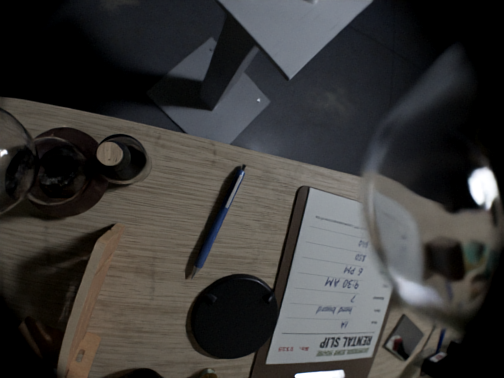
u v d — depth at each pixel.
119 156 0.143
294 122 1.301
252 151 0.278
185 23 1.102
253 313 0.272
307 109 1.325
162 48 1.074
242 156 0.274
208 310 0.257
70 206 0.207
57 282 0.216
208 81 0.923
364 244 0.328
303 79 1.312
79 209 0.210
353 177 0.325
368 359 0.346
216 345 0.261
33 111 0.205
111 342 0.233
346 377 0.334
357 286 0.327
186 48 1.109
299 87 1.305
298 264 0.295
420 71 1.639
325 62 1.357
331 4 0.439
